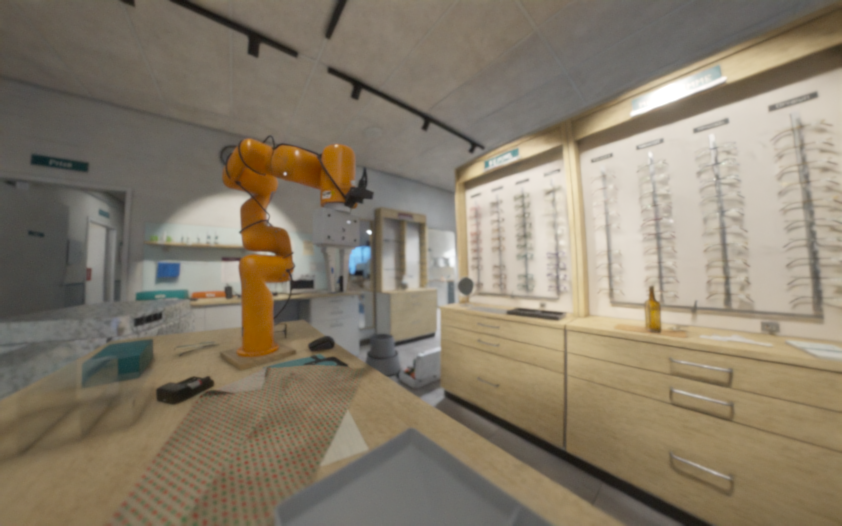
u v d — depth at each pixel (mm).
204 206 2454
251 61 1698
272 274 718
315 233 454
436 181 4391
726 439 761
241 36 1493
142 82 1805
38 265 2038
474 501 239
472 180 2244
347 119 2494
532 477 268
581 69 1783
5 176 1615
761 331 900
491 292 2057
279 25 1438
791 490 645
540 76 1877
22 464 264
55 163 1786
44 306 2106
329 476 248
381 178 3917
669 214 1149
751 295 925
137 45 1484
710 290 1026
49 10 1215
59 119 1805
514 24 1449
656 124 1184
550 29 1470
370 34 1531
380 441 343
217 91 1977
